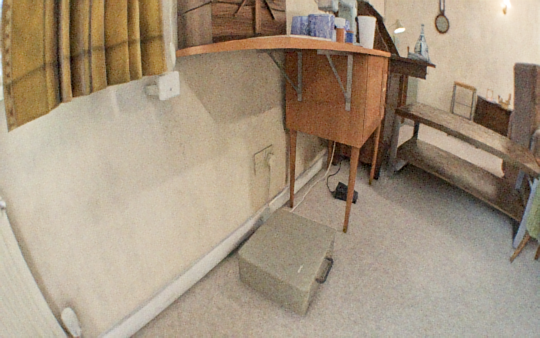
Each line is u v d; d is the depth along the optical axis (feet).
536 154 2.706
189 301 2.801
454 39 7.591
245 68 3.067
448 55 8.064
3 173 0.956
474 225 3.498
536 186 2.097
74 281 1.645
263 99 3.520
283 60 3.719
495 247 2.855
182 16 1.861
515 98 3.821
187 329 2.458
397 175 5.446
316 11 4.263
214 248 3.266
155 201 2.368
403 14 8.981
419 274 2.879
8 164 0.994
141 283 2.356
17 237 1.106
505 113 5.707
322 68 3.225
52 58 0.882
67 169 1.504
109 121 1.777
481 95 7.353
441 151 5.293
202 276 3.131
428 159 4.863
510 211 2.788
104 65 1.245
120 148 1.924
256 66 3.233
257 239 3.178
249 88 3.219
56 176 1.419
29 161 1.175
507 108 5.689
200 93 2.574
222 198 3.240
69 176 1.529
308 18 1.983
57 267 1.481
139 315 2.324
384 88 4.212
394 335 2.210
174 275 2.764
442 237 3.421
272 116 3.796
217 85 2.749
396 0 8.960
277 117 3.916
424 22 8.390
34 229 1.263
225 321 2.586
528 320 1.426
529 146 3.077
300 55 3.381
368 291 2.813
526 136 3.212
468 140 3.431
